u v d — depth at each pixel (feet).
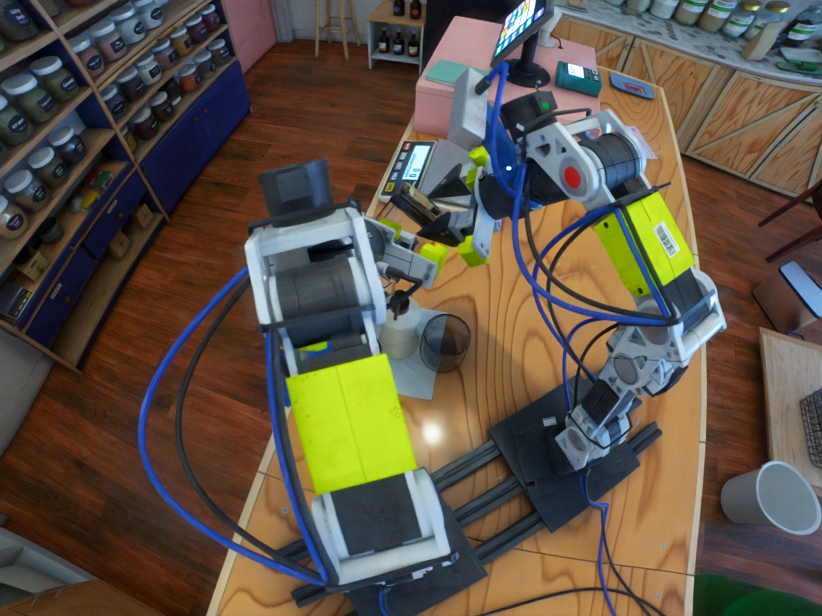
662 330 1.086
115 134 5.341
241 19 8.595
